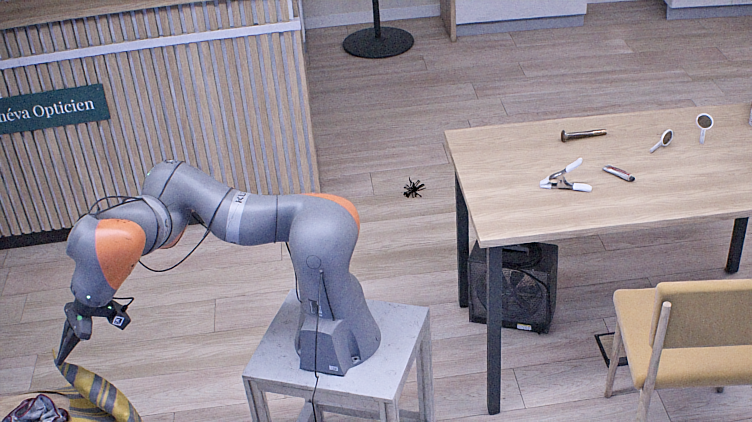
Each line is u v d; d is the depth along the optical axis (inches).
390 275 149.79
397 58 211.06
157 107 145.05
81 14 132.08
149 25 136.39
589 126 125.76
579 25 222.75
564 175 116.43
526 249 132.64
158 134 148.97
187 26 137.59
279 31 140.41
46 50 135.75
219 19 138.68
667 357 106.65
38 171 148.21
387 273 150.21
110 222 78.52
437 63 208.40
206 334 140.08
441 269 150.60
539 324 137.59
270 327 105.88
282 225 94.70
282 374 99.95
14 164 146.61
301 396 99.98
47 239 159.18
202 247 157.23
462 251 136.24
